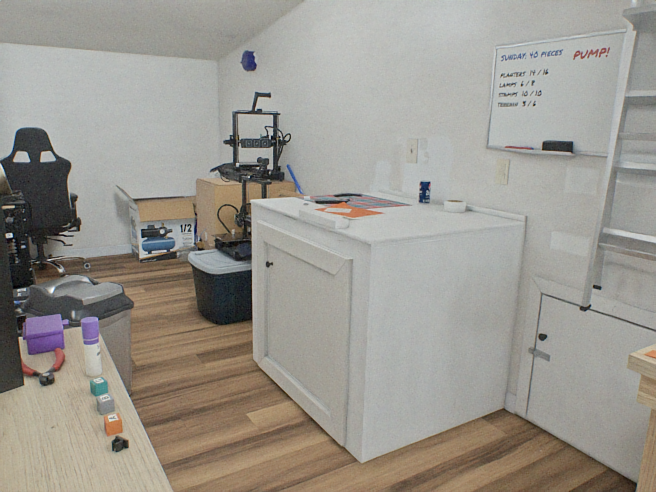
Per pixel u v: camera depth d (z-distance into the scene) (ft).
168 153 16.927
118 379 2.800
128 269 15.143
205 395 8.351
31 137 12.495
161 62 16.215
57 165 12.992
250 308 11.452
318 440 7.245
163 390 8.472
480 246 7.096
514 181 7.619
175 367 9.263
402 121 9.596
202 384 8.694
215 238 12.507
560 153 6.736
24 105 14.570
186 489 6.224
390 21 9.591
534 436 7.465
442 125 8.740
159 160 16.825
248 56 14.398
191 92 16.896
